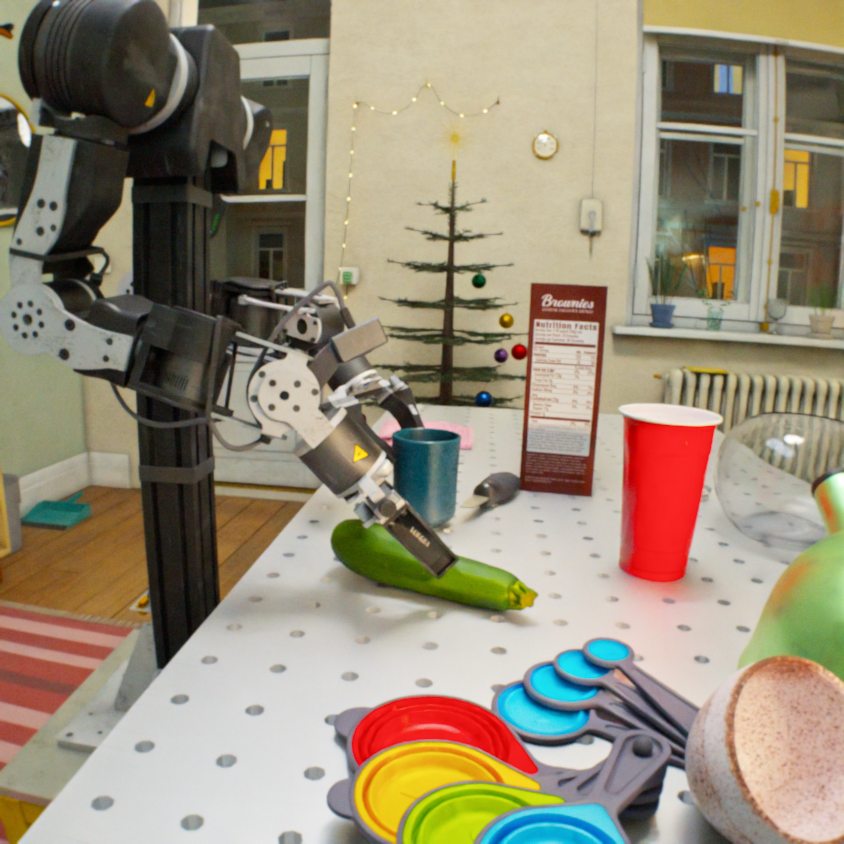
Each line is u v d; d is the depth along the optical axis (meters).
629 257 2.832
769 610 0.422
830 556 0.397
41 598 1.963
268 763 0.350
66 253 0.506
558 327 0.844
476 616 0.537
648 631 0.513
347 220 2.791
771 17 2.426
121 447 3.144
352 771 0.340
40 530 2.535
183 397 0.512
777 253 2.722
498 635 0.507
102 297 0.565
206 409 0.525
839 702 0.294
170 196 0.611
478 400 2.145
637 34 2.640
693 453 0.575
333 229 2.807
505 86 2.597
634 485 0.604
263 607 0.539
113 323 0.497
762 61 2.569
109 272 2.971
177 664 0.445
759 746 0.321
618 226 2.644
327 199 2.786
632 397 2.767
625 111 2.551
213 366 0.507
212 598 0.730
